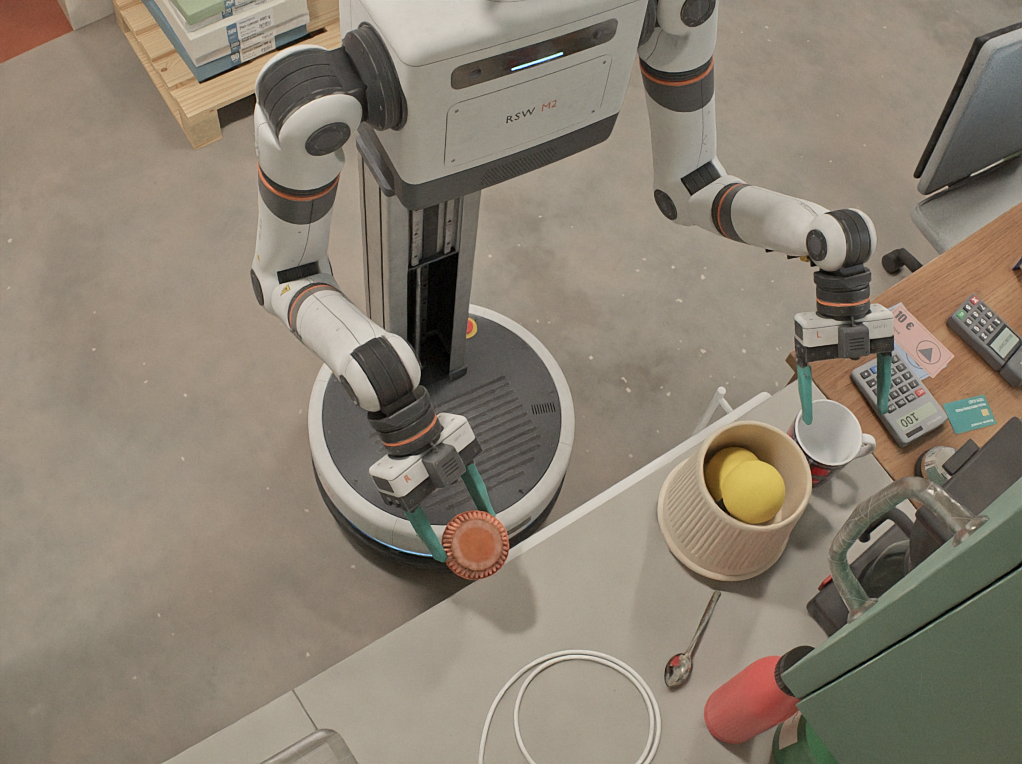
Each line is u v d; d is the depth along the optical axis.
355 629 2.061
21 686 1.934
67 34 2.786
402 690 1.136
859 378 1.551
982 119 1.942
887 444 1.515
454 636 1.171
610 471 2.271
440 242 1.652
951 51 3.052
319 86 0.973
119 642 2.001
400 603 2.094
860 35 3.035
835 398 1.545
